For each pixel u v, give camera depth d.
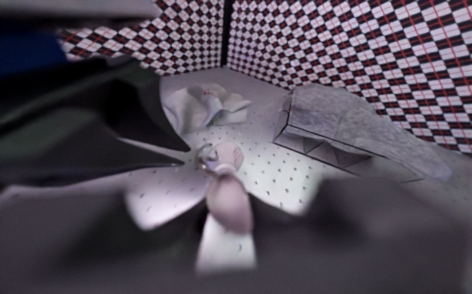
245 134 0.306
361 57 0.381
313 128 0.251
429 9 0.276
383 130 0.238
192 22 0.498
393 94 0.376
